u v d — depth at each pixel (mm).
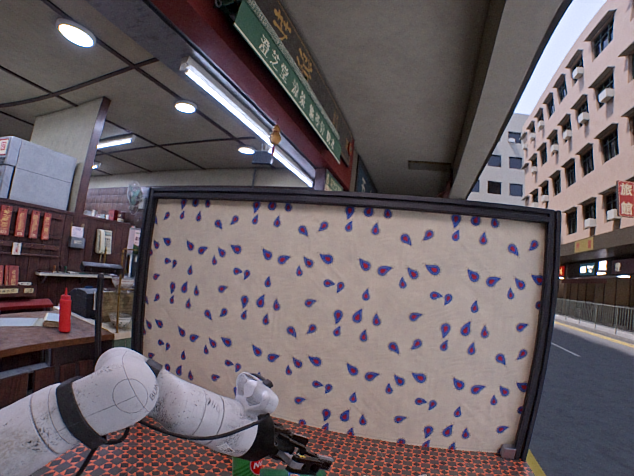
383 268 1012
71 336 1012
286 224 1108
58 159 2140
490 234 937
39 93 2276
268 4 1619
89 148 2356
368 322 1008
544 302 842
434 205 952
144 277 1238
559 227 845
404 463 815
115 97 2427
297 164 3313
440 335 948
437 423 920
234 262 1146
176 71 1633
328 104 2926
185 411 322
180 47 1396
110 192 5449
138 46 1715
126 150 3975
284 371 1062
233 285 1139
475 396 899
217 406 356
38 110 2611
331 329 1036
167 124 3107
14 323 984
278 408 1056
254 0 1473
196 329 1165
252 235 1138
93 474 546
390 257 1010
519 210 885
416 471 771
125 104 2585
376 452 876
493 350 901
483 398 892
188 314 1180
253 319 1108
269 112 2174
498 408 875
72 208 2337
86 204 5664
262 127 2369
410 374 959
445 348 940
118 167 4954
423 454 868
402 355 971
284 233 1107
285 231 1107
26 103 2451
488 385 893
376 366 988
